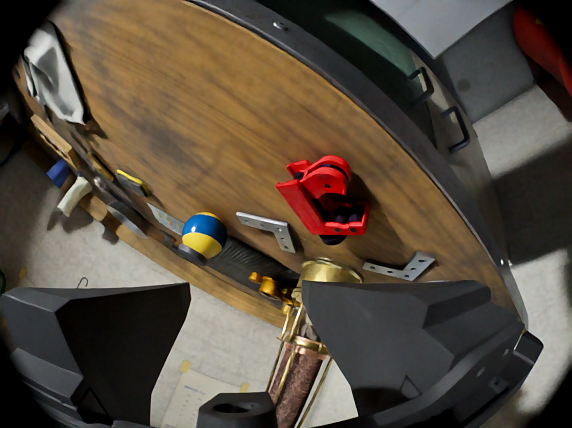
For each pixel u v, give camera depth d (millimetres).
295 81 102
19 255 348
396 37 504
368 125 108
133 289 60
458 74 625
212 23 83
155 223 444
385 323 51
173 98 135
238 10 83
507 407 204
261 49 91
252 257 343
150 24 86
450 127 343
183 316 88
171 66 112
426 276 211
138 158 229
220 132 151
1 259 295
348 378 65
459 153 306
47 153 463
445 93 525
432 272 200
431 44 86
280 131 133
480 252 147
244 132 144
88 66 122
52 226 448
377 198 149
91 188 460
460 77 630
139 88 134
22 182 398
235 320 673
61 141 284
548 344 207
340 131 118
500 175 541
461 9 60
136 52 105
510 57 439
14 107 211
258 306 707
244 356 641
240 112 130
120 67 119
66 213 393
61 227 467
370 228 180
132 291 55
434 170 119
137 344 51
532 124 448
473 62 551
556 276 261
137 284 559
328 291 82
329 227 158
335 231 158
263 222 231
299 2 220
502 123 590
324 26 214
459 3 58
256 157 160
